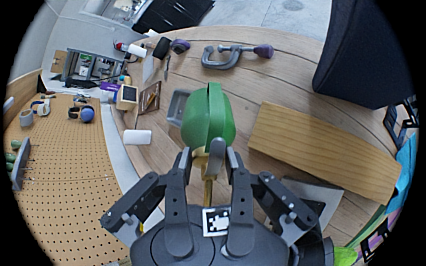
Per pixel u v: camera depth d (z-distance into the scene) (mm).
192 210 61
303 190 169
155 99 457
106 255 107
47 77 524
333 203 125
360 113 117
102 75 1297
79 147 342
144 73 575
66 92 630
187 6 1265
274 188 72
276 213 66
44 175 117
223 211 60
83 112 460
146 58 594
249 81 260
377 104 70
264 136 204
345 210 110
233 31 284
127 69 821
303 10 725
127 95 548
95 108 700
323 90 153
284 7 856
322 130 146
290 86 209
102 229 166
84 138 404
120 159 481
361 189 82
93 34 1134
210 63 297
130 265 102
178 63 408
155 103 456
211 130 109
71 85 725
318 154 147
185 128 149
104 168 357
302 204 55
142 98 532
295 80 202
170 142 406
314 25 698
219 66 286
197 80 349
